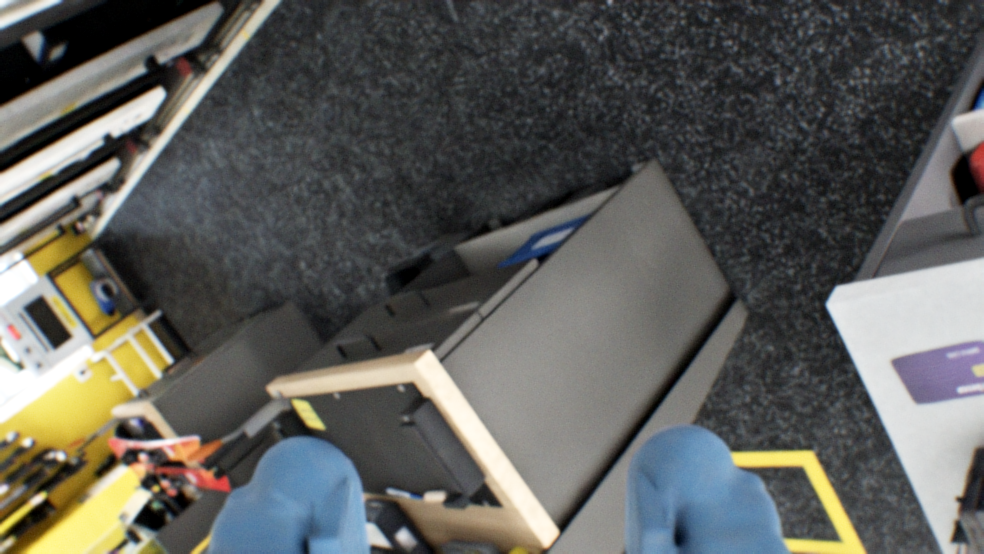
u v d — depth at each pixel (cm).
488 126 201.6
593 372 151.6
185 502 354.8
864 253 154.0
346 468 22.0
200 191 335.6
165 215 378.6
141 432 291.6
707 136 162.3
